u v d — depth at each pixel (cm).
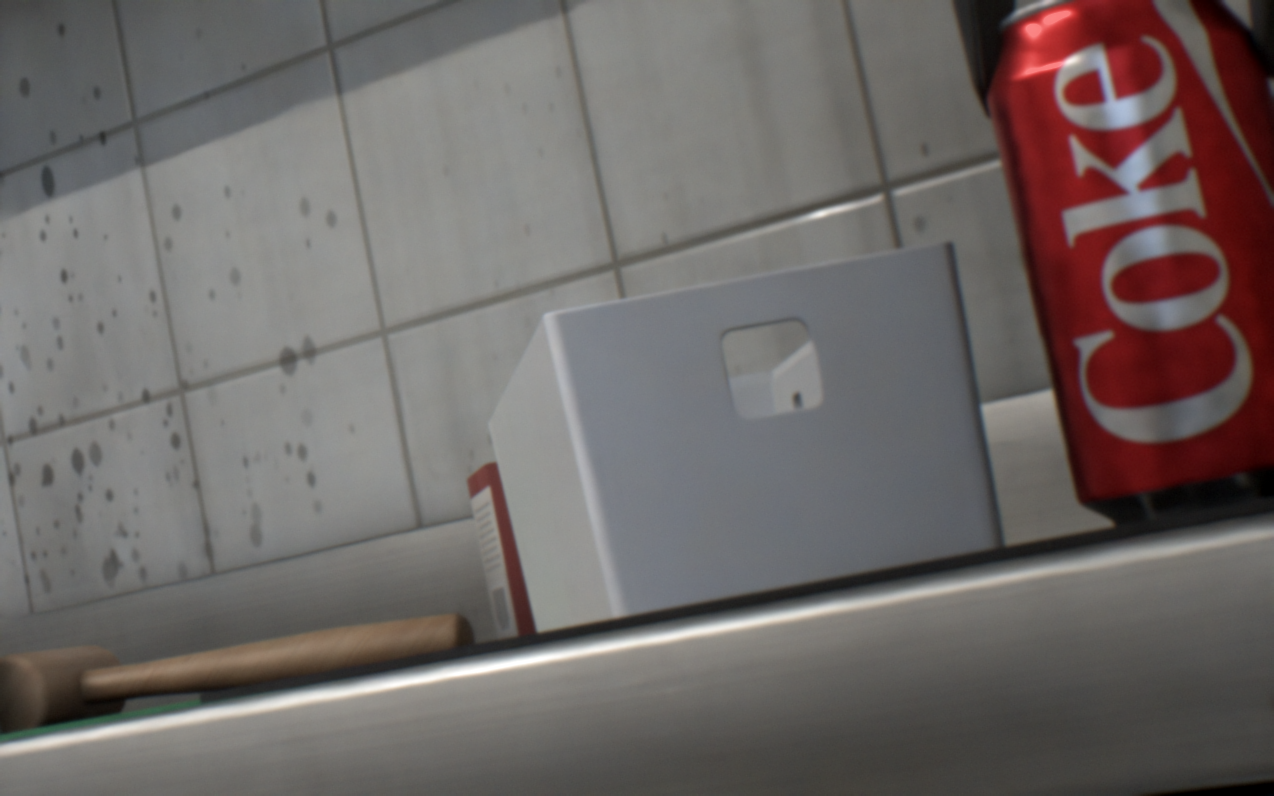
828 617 51.4
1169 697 46.9
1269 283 66.0
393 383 150.7
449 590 146.0
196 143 160.9
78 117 167.6
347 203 153.0
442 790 57.6
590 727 55.0
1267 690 45.7
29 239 170.6
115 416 165.5
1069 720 48.1
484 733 56.9
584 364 71.4
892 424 70.7
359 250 152.4
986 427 124.9
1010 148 69.2
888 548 70.3
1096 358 67.0
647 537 70.8
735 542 70.6
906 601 50.3
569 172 142.7
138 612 161.9
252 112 157.8
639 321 71.4
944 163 128.1
